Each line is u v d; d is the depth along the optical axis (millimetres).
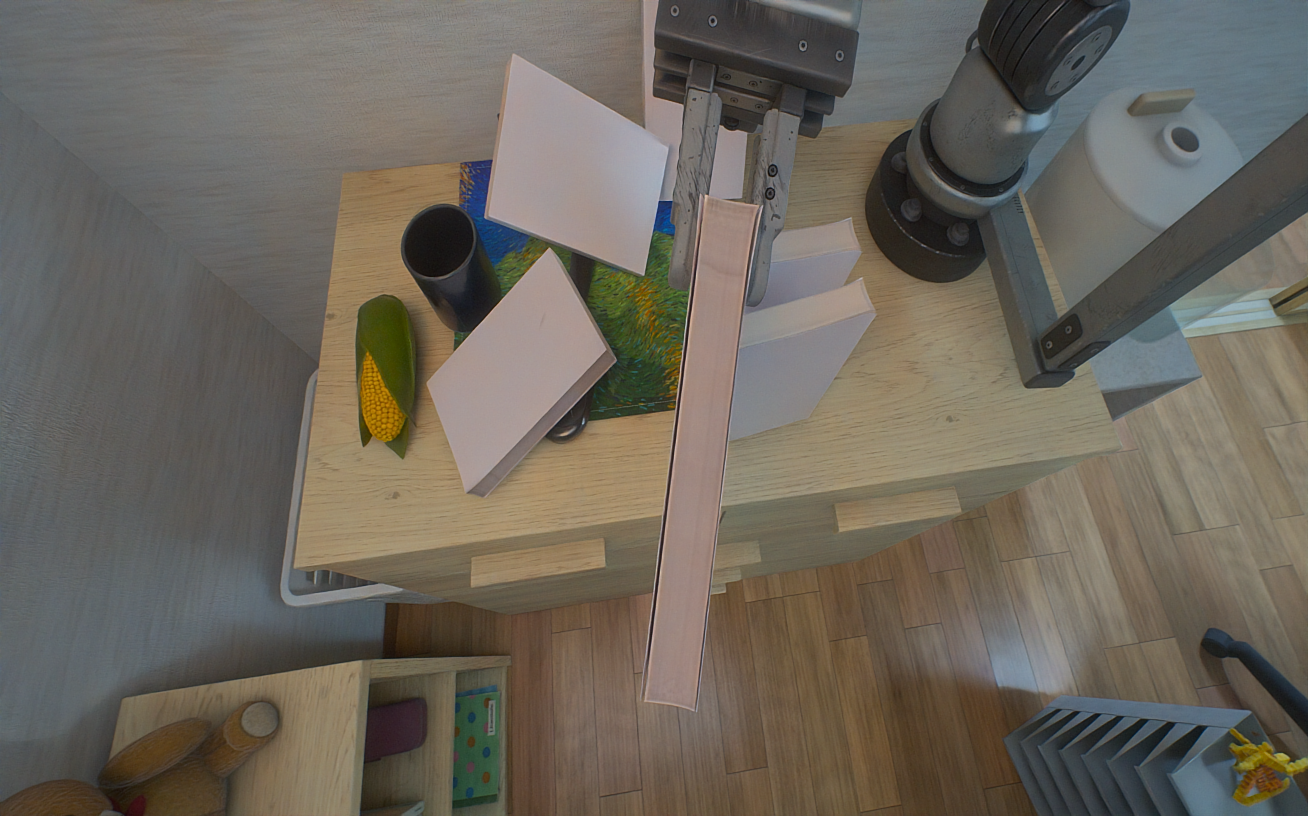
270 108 592
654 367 576
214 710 590
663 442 551
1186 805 816
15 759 503
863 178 671
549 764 1177
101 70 534
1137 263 390
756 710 1221
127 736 580
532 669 1239
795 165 676
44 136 576
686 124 231
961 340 599
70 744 551
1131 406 935
